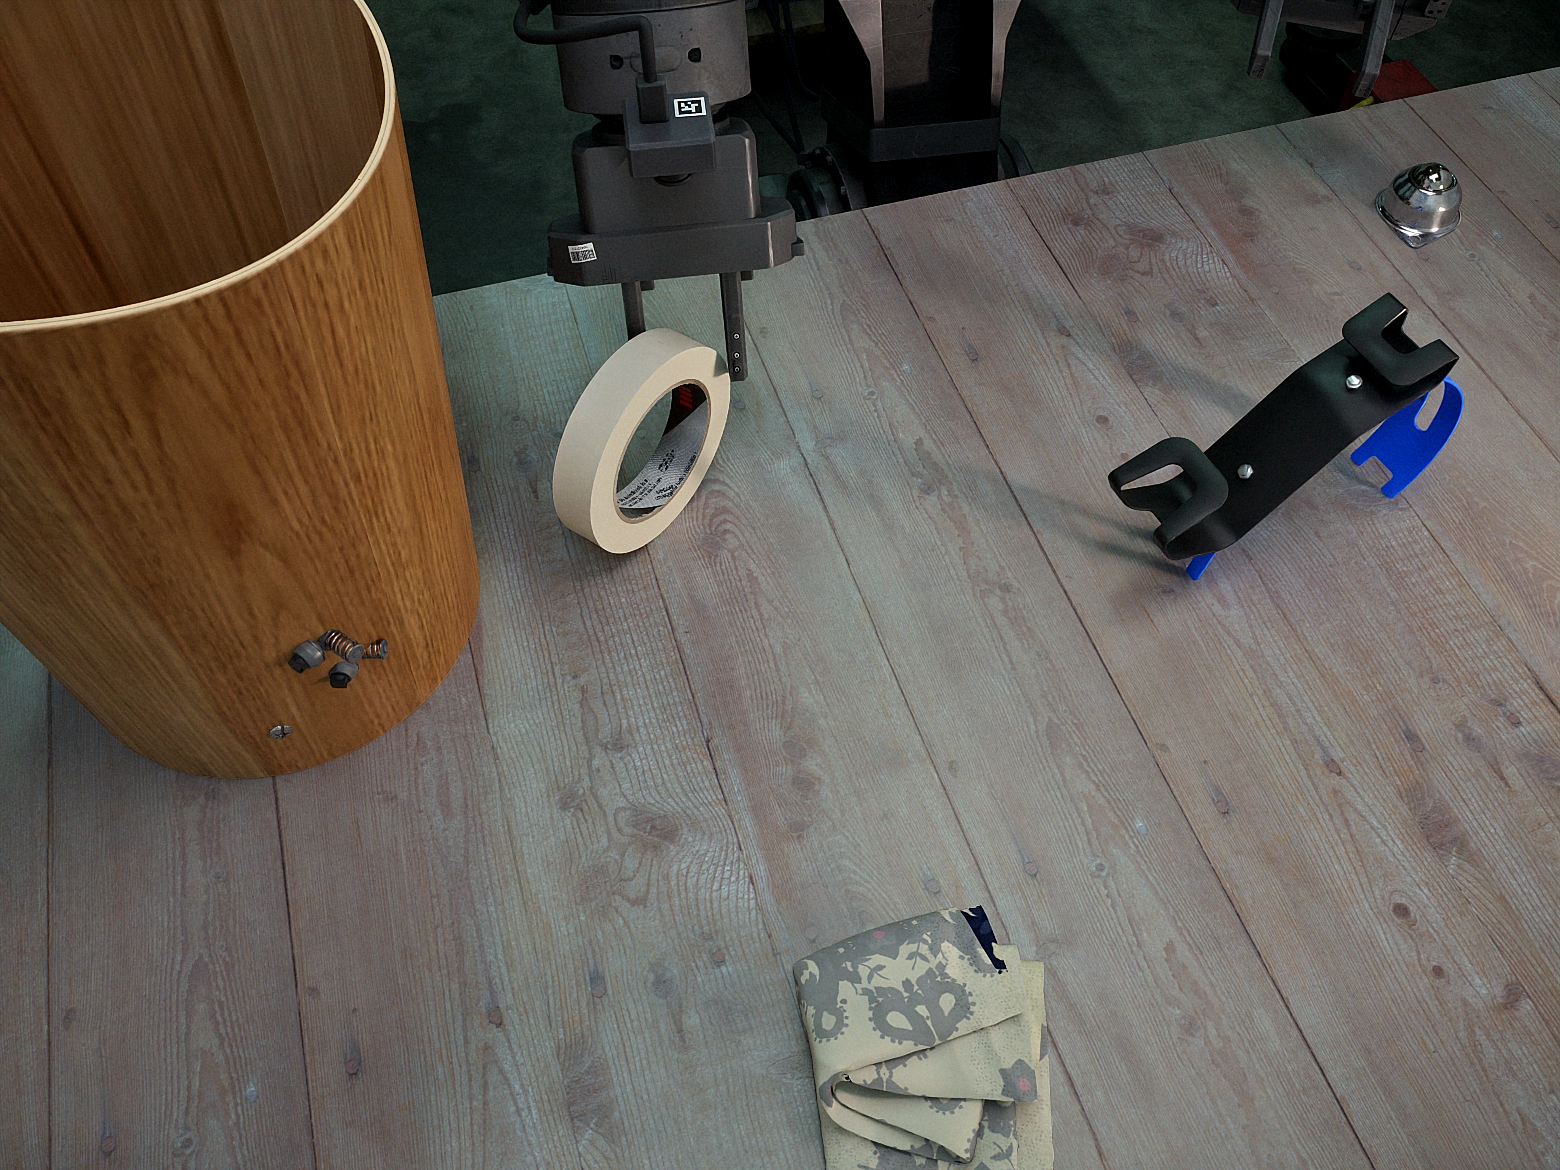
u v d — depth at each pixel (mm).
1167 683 689
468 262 2013
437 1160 556
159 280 668
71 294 649
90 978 600
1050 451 779
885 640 704
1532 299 853
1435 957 605
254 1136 561
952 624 710
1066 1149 558
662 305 850
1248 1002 594
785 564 732
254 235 658
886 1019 561
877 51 969
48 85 586
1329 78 2152
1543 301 852
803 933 612
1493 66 2301
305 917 616
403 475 566
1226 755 665
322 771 659
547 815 646
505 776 658
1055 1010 592
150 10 573
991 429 789
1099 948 608
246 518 505
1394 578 727
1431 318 843
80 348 414
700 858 633
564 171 2137
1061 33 2357
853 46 1000
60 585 509
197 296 423
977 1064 559
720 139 636
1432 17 777
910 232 890
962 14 1024
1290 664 695
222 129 615
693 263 658
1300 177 923
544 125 2206
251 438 478
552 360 822
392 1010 591
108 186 626
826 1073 541
